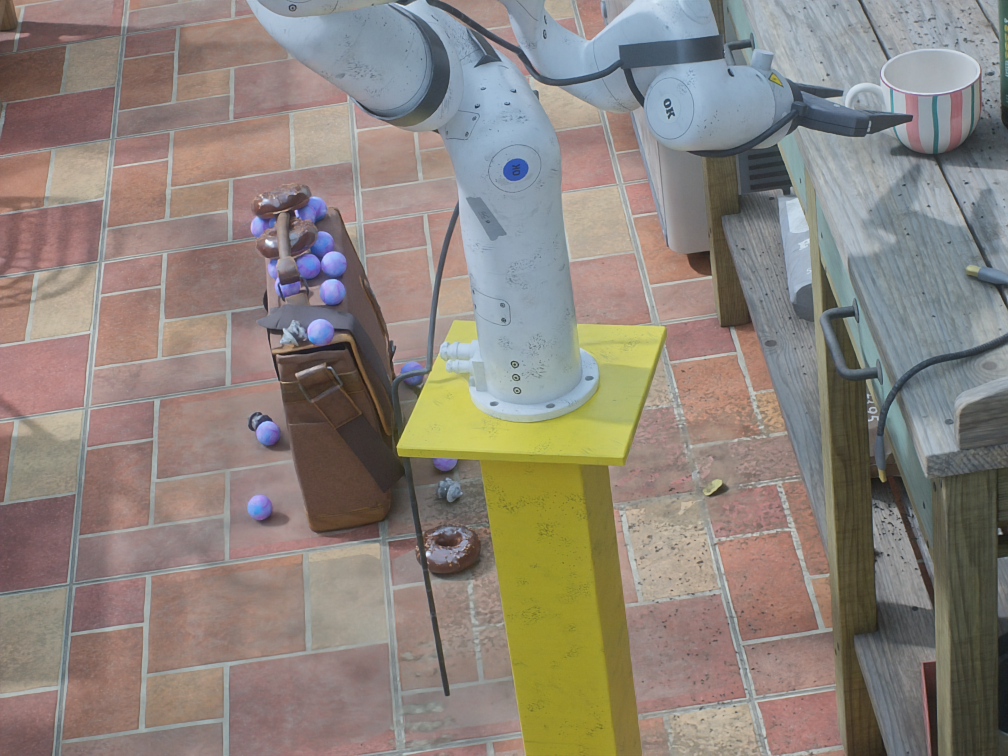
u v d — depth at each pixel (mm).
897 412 2310
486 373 2407
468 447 2367
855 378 2372
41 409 3960
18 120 4815
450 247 4221
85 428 3904
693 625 3335
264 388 3933
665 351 3886
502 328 2353
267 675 3354
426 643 3368
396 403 2489
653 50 2209
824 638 3281
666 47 2202
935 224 2380
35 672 3416
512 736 3200
